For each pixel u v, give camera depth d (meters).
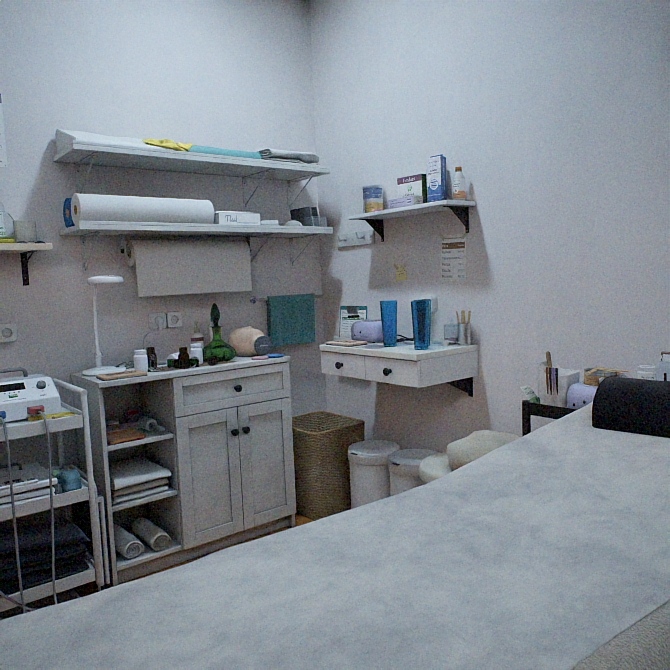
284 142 3.329
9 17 2.474
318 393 3.553
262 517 2.876
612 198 2.167
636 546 1.029
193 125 2.993
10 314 2.524
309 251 3.467
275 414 2.905
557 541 1.076
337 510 3.122
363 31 3.075
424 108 2.808
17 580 2.241
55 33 2.584
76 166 2.658
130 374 2.461
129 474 2.544
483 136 2.569
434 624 0.838
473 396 2.734
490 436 2.315
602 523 1.117
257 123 3.218
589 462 1.382
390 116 2.981
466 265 2.700
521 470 1.391
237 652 0.792
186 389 2.613
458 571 0.984
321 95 3.378
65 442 2.683
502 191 2.521
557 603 0.877
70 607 0.905
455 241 2.735
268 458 2.892
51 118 2.589
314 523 1.193
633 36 2.063
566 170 2.293
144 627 0.861
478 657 0.761
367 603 0.898
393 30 2.915
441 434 2.905
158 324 2.887
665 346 2.071
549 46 2.302
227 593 0.945
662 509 1.136
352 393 3.398
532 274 2.446
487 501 1.265
